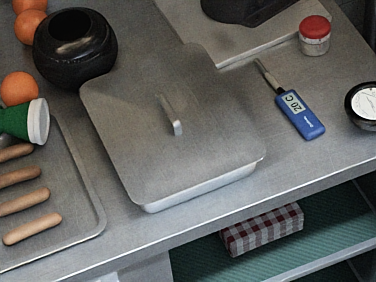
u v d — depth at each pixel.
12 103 1.936
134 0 2.138
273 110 1.899
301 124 1.845
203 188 1.774
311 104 1.897
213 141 1.782
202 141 1.785
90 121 1.941
